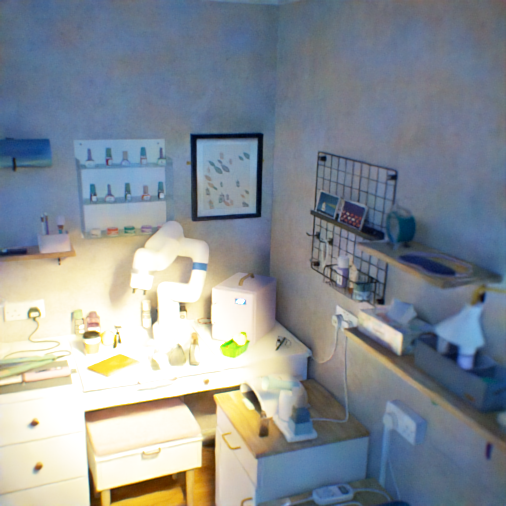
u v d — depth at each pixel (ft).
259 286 8.498
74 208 8.304
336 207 7.305
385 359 5.684
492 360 5.104
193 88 8.321
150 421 8.429
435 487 6.334
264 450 6.846
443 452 6.140
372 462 7.416
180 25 8.010
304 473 7.126
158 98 8.208
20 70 7.559
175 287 8.149
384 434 7.009
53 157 8.004
